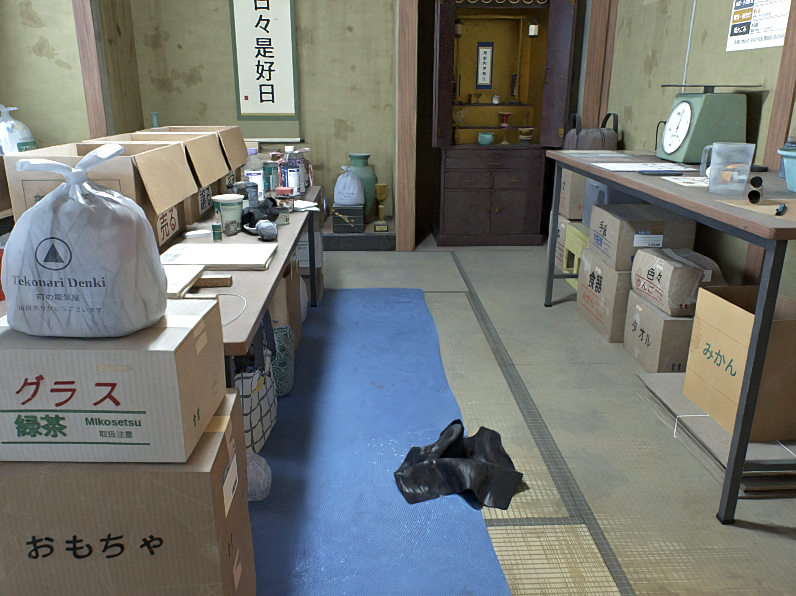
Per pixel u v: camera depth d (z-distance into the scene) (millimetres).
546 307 3044
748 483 1631
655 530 1503
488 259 3903
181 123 4423
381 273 3594
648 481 1691
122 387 849
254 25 4220
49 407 858
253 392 1733
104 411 859
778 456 1680
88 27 3612
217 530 920
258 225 1830
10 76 3683
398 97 3803
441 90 3784
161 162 1711
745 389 1425
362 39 4310
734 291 1934
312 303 3018
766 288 1346
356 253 4030
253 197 2242
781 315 1861
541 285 3388
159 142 1970
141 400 854
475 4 3814
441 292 3261
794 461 1492
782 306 1856
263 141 4440
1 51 3640
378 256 3960
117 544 901
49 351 837
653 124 3184
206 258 1583
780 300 1863
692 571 1375
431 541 1457
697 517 1549
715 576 1361
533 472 1728
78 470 873
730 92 2504
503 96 4423
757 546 1451
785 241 1315
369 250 4093
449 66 3801
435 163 4421
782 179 1961
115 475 871
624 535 1485
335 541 1456
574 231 3323
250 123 4409
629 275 2526
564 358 2465
